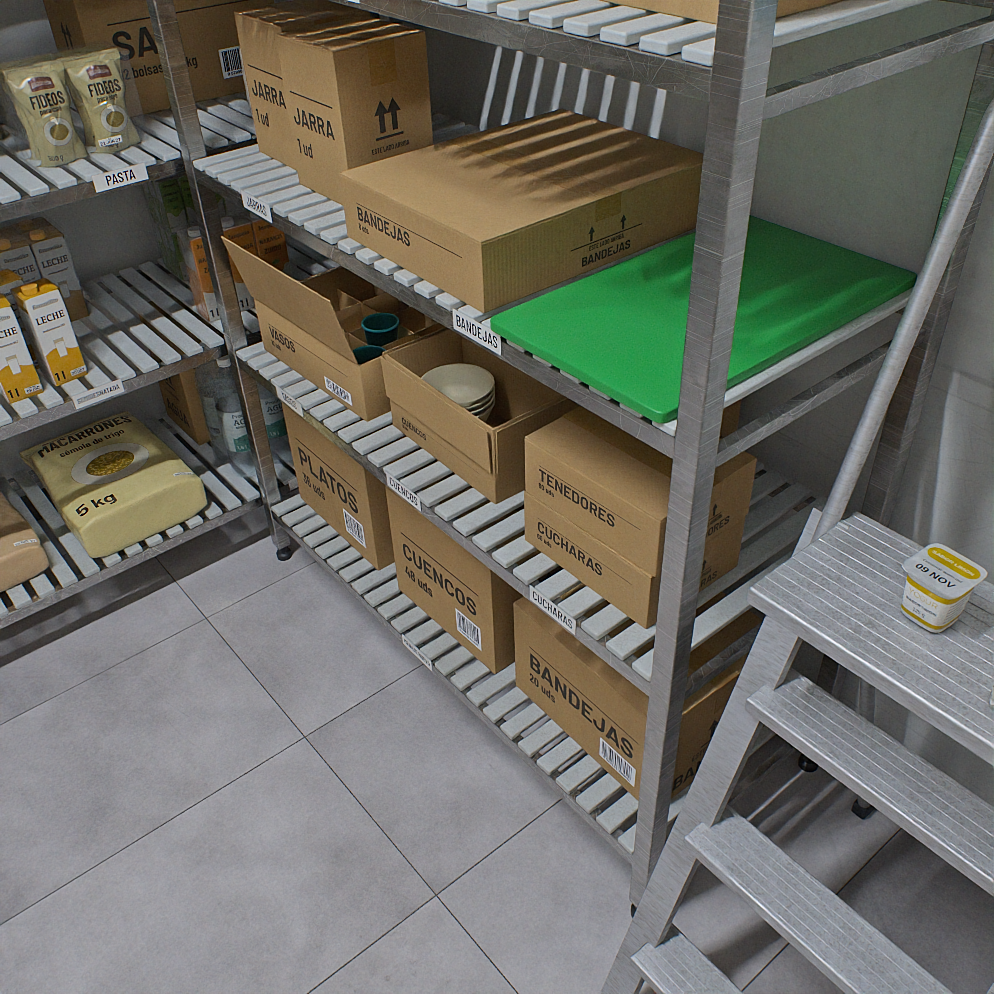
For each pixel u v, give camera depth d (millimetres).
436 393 1590
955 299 1296
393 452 1712
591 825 1622
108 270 2379
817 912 1197
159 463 2241
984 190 1166
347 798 1849
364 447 1727
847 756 1121
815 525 1139
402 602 2010
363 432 1770
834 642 976
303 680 2087
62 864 1760
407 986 1566
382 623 2011
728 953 1590
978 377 1317
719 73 804
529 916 1652
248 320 2127
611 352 1141
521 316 1220
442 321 1319
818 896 1212
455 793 1850
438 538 1784
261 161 1771
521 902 1672
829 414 1543
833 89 890
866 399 1476
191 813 1835
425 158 1446
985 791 1618
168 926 1660
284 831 1798
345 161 1508
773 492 1630
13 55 2036
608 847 1749
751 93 803
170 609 2274
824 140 1349
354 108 1472
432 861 1739
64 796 1875
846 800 1808
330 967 1594
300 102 1540
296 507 2287
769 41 787
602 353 1140
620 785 1643
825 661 1687
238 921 1662
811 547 1089
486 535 1524
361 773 1893
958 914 1629
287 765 1914
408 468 1674
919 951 1582
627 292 1262
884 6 927
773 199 1456
